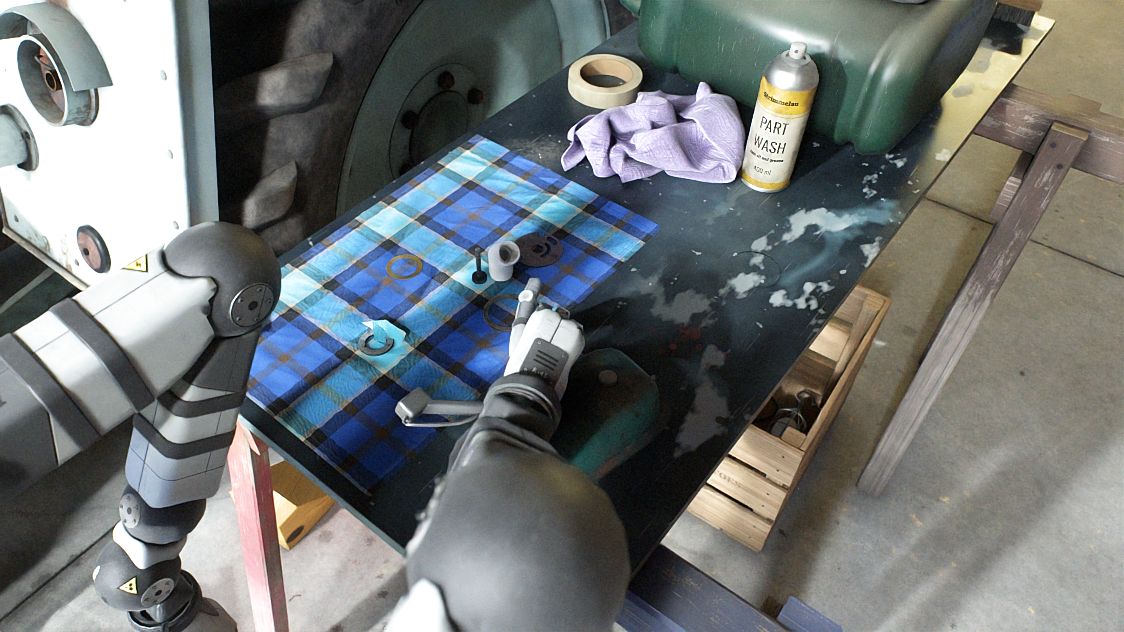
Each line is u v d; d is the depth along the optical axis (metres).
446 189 1.035
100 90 0.931
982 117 1.187
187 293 0.587
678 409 0.812
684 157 1.048
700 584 0.714
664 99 1.075
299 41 0.984
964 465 1.745
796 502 1.676
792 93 0.940
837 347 1.730
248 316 0.627
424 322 0.881
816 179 1.067
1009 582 1.569
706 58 1.118
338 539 1.598
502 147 1.097
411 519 0.725
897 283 2.115
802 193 1.047
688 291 0.923
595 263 0.950
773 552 1.600
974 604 1.538
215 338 0.646
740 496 1.512
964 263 2.171
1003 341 1.987
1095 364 1.944
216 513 1.630
